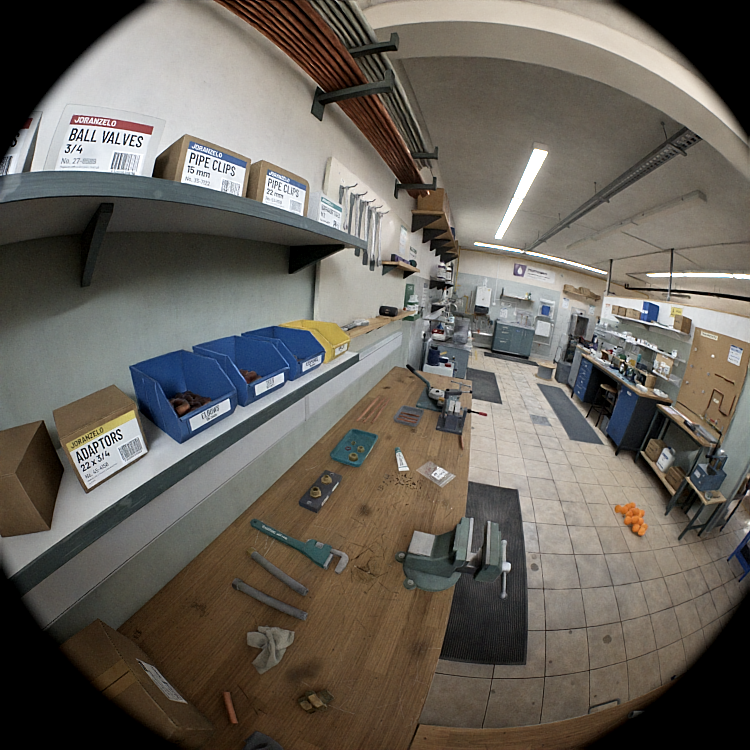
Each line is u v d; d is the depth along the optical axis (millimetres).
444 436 1133
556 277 6081
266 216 311
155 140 136
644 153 712
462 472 896
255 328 600
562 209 2372
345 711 165
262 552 502
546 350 6703
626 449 2166
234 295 510
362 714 162
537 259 6094
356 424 1176
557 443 2596
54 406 157
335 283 885
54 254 124
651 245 2051
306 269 752
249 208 277
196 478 420
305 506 673
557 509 1624
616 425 2390
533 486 1929
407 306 2052
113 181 101
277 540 549
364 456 923
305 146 564
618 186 1155
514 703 348
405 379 1787
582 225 2595
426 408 1377
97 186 88
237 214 282
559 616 768
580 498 1697
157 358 335
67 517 92
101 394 206
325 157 666
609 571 932
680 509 1136
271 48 270
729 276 1052
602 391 3393
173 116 205
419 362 3279
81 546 88
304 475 815
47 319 137
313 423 974
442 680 560
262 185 329
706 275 1554
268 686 186
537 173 1749
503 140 1394
